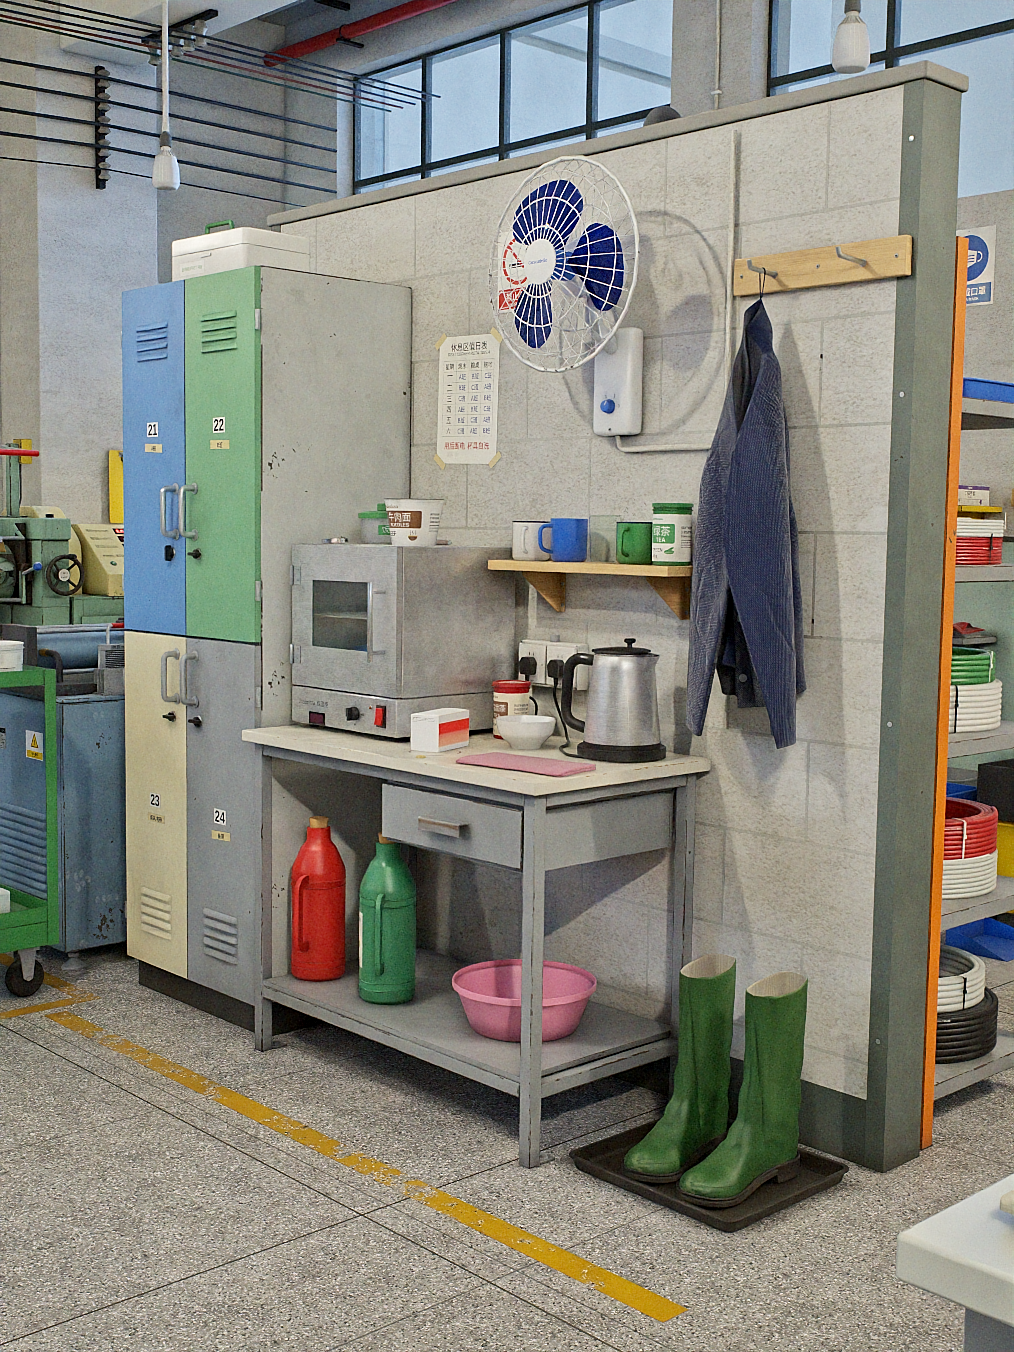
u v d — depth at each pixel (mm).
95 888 4246
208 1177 2909
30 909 3951
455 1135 3128
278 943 3707
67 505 7114
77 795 4188
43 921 3978
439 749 3236
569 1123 3200
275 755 3504
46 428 7016
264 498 3583
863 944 2977
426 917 3920
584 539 3359
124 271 7216
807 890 3065
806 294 2992
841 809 2997
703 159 3156
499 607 3533
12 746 4364
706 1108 3008
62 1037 3692
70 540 6406
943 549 2945
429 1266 2570
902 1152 3012
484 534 3689
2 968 4258
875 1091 2973
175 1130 3133
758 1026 2873
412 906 3422
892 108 2835
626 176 3307
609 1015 3361
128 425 3955
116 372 7228
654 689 3168
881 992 2951
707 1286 2515
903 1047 2985
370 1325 2377
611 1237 2685
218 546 3686
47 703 3936
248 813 3654
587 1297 2473
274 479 3597
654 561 3161
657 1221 2750
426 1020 3309
